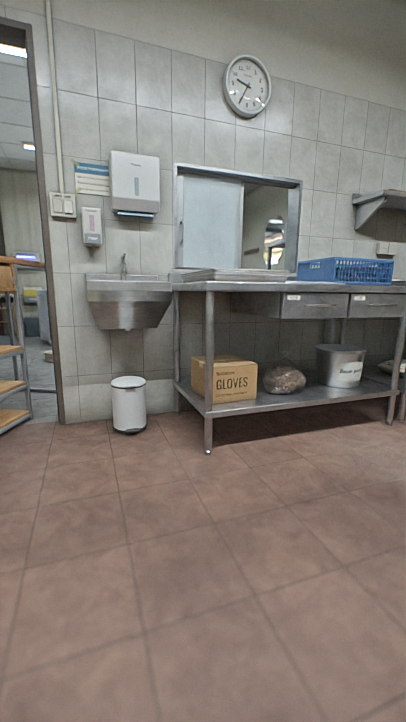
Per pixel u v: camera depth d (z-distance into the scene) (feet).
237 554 3.356
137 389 6.070
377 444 5.859
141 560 3.267
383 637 2.559
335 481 4.685
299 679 2.274
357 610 2.775
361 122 7.430
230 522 3.823
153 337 6.846
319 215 7.561
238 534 3.634
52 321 6.119
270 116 6.712
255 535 3.622
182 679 2.266
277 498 4.281
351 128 7.378
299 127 6.966
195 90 6.141
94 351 6.504
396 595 2.918
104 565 3.203
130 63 5.706
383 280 6.615
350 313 5.692
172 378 7.177
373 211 7.409
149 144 6.069
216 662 2.373
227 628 2.614
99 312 5.454
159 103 5.984
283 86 6.674
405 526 3.790
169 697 2.165
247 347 7.644
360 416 7.196
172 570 3.154
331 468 5.034
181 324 6.991
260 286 4.962
